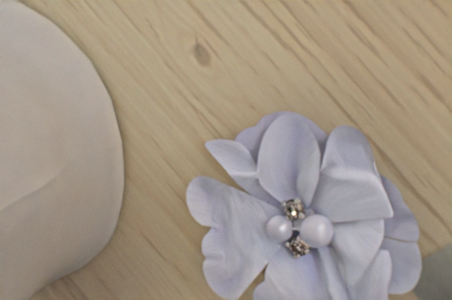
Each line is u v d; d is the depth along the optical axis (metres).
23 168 0.152
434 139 0.150
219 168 0.176
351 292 0.152
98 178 0.176
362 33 0.150
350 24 0.150
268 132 0.149
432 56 0.145
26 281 0.158
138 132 0.183
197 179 0.159
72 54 0.177
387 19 0.146
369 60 0.151
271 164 0.151
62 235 0.167
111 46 0.178
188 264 0.190
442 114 0.148
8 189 0.147
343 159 0.144
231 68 0.165
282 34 0.157
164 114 0.178
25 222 0.150
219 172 0.176
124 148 0.186
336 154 0.144
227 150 0.155
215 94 0.170
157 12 0.169
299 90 0.160
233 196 0.158
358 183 0.142
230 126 0.171
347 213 0.146
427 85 0.147
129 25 0.174
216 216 0.162
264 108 0.165
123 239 0.197
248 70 0.164
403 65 0.148
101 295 0.207
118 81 0.180
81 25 0.180
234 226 0.161
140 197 0.189
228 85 0.167
